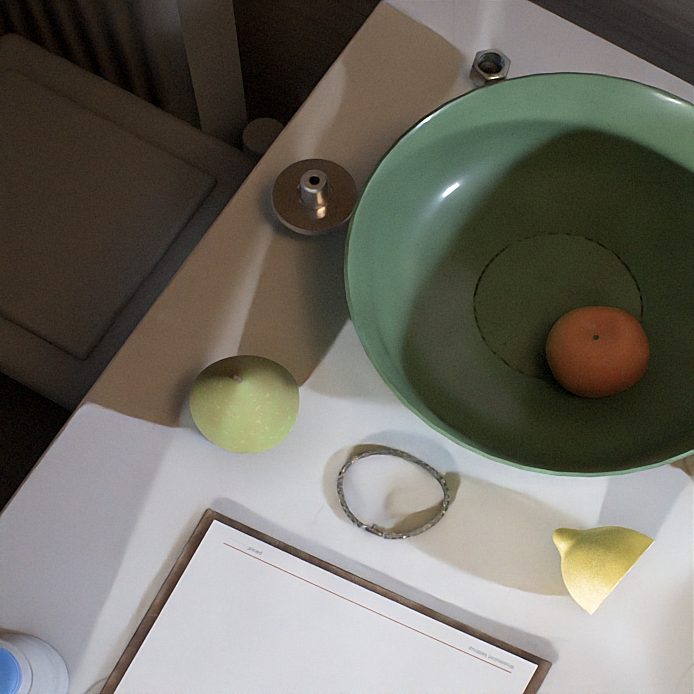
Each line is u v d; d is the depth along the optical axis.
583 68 1.113
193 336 1.066
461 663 1.012
